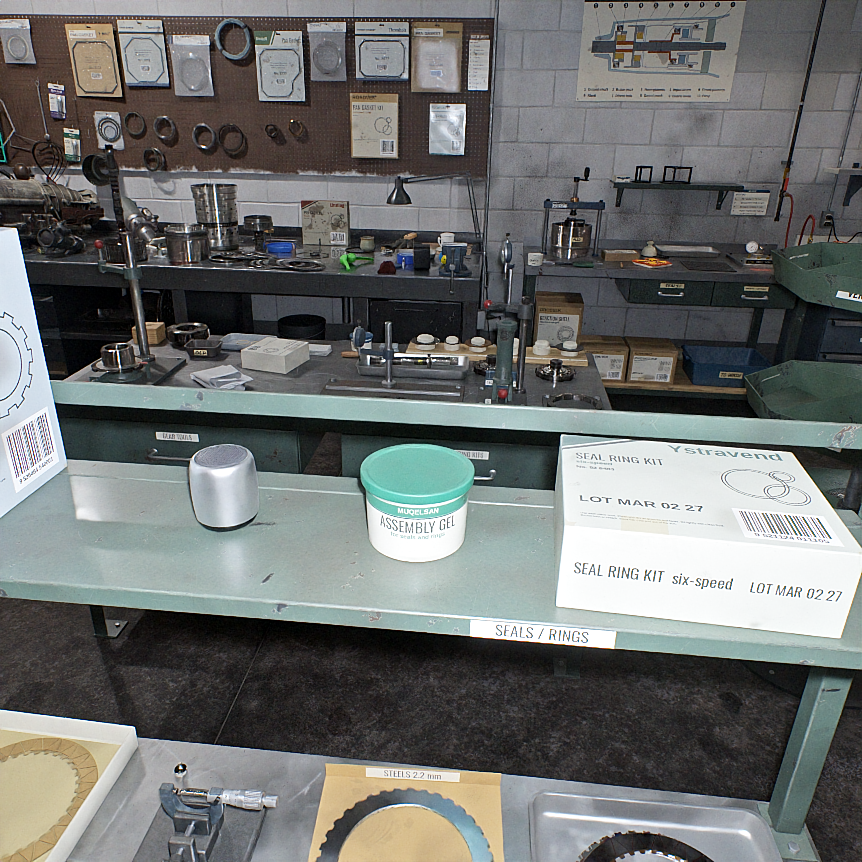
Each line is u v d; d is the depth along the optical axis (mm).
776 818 846
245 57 4374
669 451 648
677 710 2204
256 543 633
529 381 2285
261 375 2296
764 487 587
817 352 4147
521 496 719
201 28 4366
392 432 2026
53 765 919
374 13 4230
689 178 4325
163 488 723
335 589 574
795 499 570
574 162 4444
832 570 507
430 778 905
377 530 614
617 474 604
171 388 720
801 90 4158
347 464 2083
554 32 4174
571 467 615
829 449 1932
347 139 4534
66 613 2580
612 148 4389
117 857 812
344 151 4533
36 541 631
